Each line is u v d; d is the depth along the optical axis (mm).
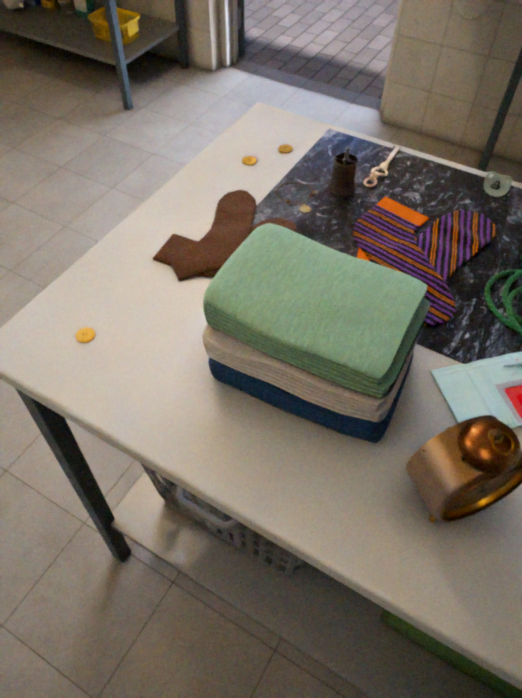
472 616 573
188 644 1339
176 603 1396
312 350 611
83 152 2603
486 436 540
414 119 2659
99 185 2448
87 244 2213
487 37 2266
